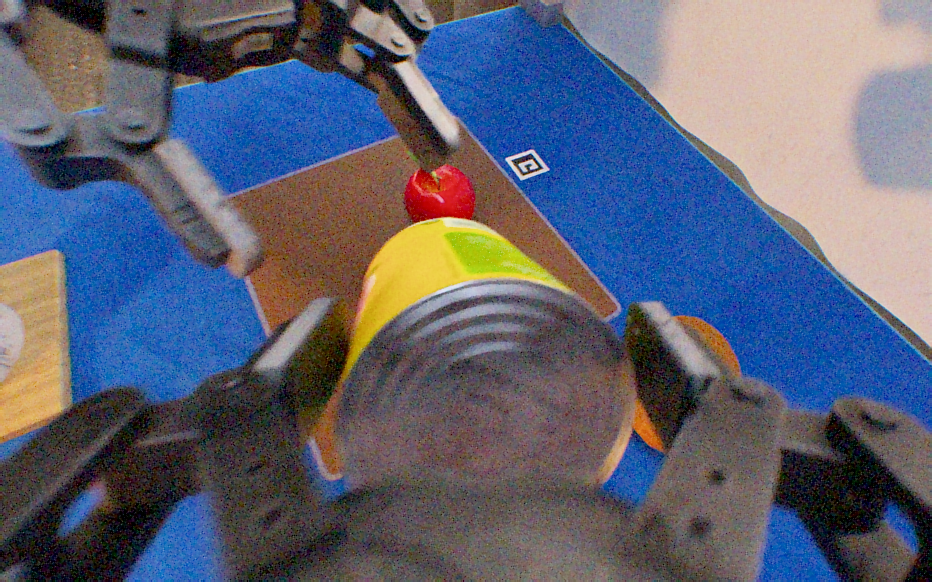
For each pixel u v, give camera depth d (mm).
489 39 702
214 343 419
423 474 65
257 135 569
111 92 114
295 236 484
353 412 102
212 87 616
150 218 493
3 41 105
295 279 455
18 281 431
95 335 419
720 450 60
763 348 436
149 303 438
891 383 421
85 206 499
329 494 355
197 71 142
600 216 517
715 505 52
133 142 114
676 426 92
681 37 563
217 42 135
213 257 122
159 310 435
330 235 486
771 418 73
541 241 492
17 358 391
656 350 102
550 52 689
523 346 106
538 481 64
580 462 119
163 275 456
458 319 101
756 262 490
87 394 390
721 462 58
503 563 51
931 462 65
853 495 74
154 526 79
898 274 439
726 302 462
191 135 565
